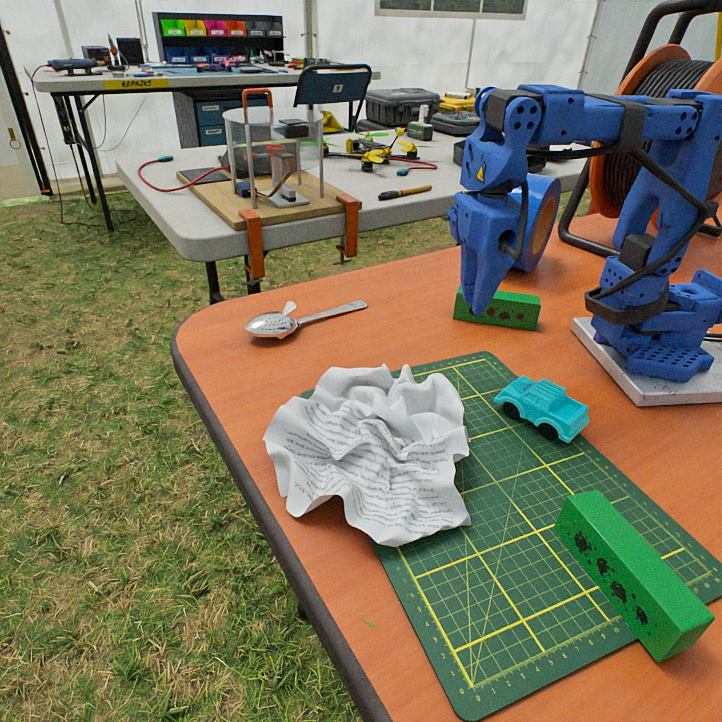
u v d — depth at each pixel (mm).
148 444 1458
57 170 3102
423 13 3838
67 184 3165
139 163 1169
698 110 387
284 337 580
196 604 1077
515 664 294
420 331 600
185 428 1497
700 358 512
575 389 517
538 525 374
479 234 399
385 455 424
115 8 2866
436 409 468
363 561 349
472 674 289
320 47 3564
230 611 1067
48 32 2766
